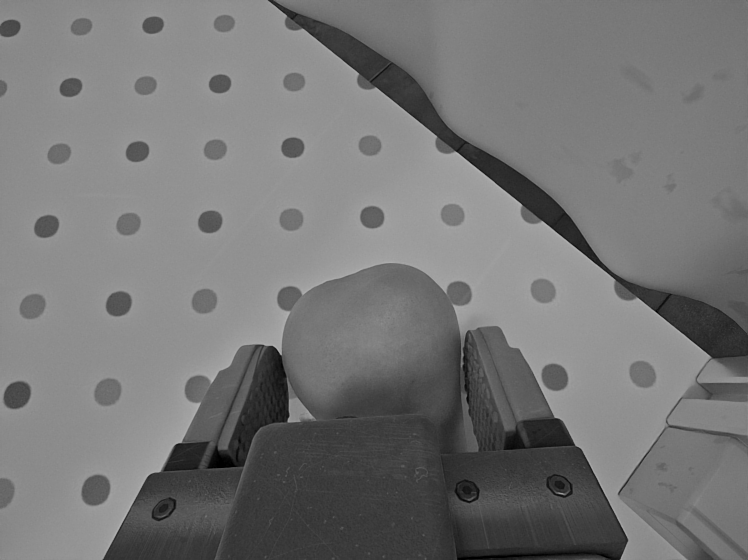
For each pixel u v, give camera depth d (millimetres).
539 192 980
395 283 132
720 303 188
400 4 189
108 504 172
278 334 189
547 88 158
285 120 216
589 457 177
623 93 139
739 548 137
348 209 204
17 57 225
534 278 196
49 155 211
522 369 114
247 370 126
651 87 131
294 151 212
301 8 229
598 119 153
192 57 226
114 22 231
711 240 144
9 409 181
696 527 138
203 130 215
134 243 199
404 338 123
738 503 140
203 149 212
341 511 55
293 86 222
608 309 193
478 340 128
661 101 131
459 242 200
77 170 209
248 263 197
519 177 989
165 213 203
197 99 219
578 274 197
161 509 80
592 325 191
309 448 64
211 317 191
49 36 229
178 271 196
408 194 206
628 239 175
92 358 186
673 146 137
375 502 55
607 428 180
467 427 180
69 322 190
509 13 141
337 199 206
